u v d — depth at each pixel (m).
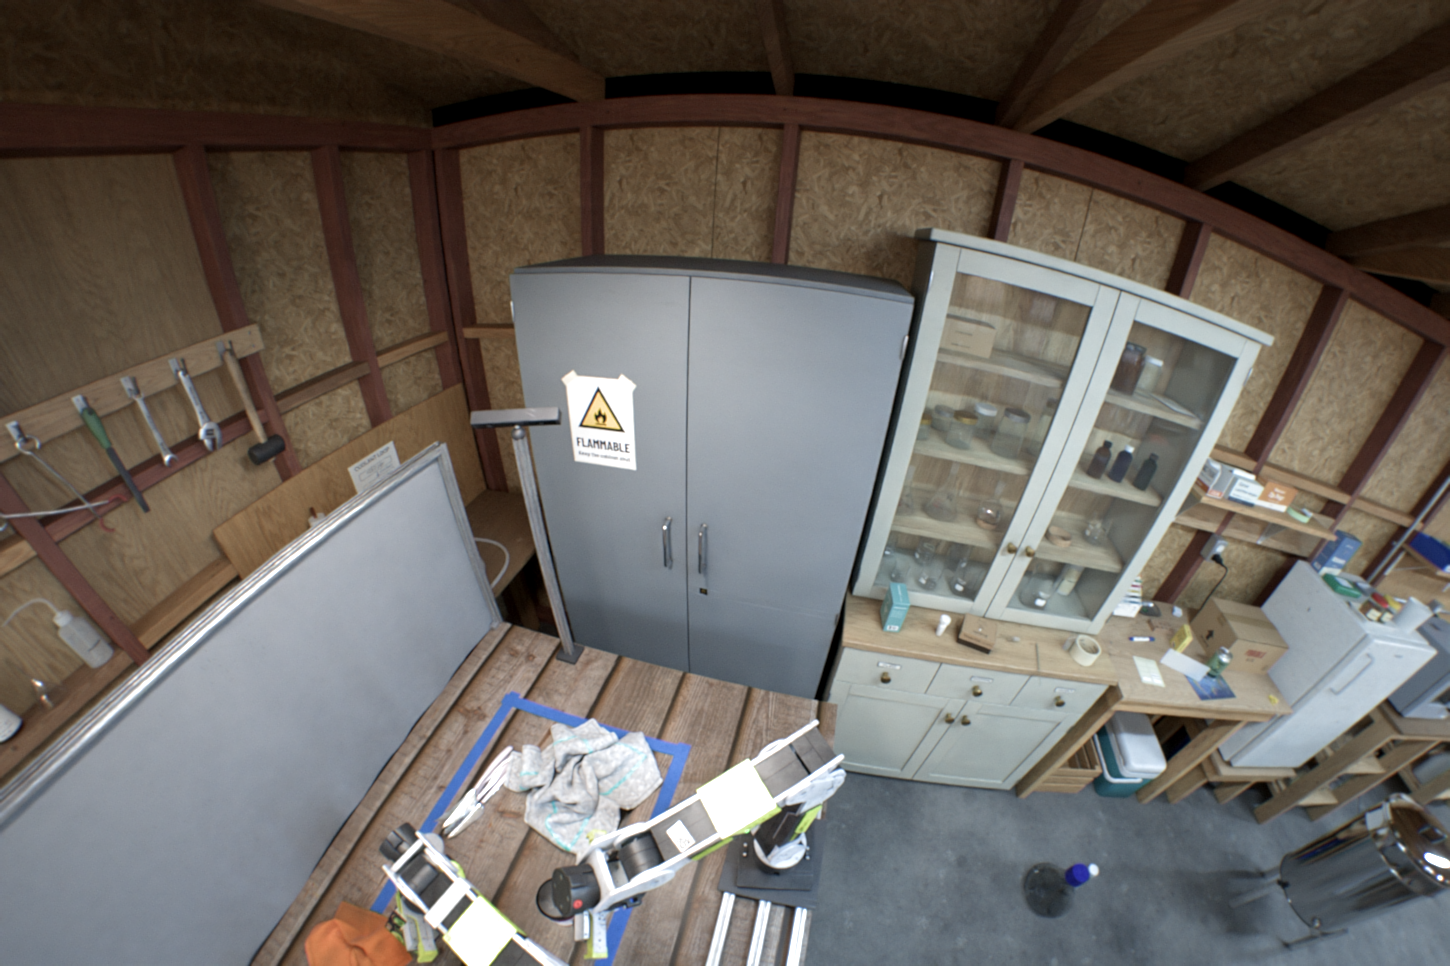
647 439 1.131
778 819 0.641
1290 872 1.062
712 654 1.560
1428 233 0.521
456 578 1.055
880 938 1.328
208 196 0.576
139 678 0.347
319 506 1.098
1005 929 1.326
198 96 0.497
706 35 0.843
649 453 1.154
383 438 1.301
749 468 1.126
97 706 0.302
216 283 0.682
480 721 0.988
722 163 1.158
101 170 0.394
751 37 0.841
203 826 0.425
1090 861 1.510
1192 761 1.470
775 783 0.509
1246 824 1.529
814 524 1.183
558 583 2.346
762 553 1.268
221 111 0.556
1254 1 0.211
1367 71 0.339
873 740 1.654
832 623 1.370
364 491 0.737
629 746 0.948
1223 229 0.862
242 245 0.737
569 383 1.077
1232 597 1.601
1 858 0.178
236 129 0.570
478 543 1.611
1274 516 1.108
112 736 0.316
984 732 1.521
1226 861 1.403
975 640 1.318
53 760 0.238
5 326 0.330
